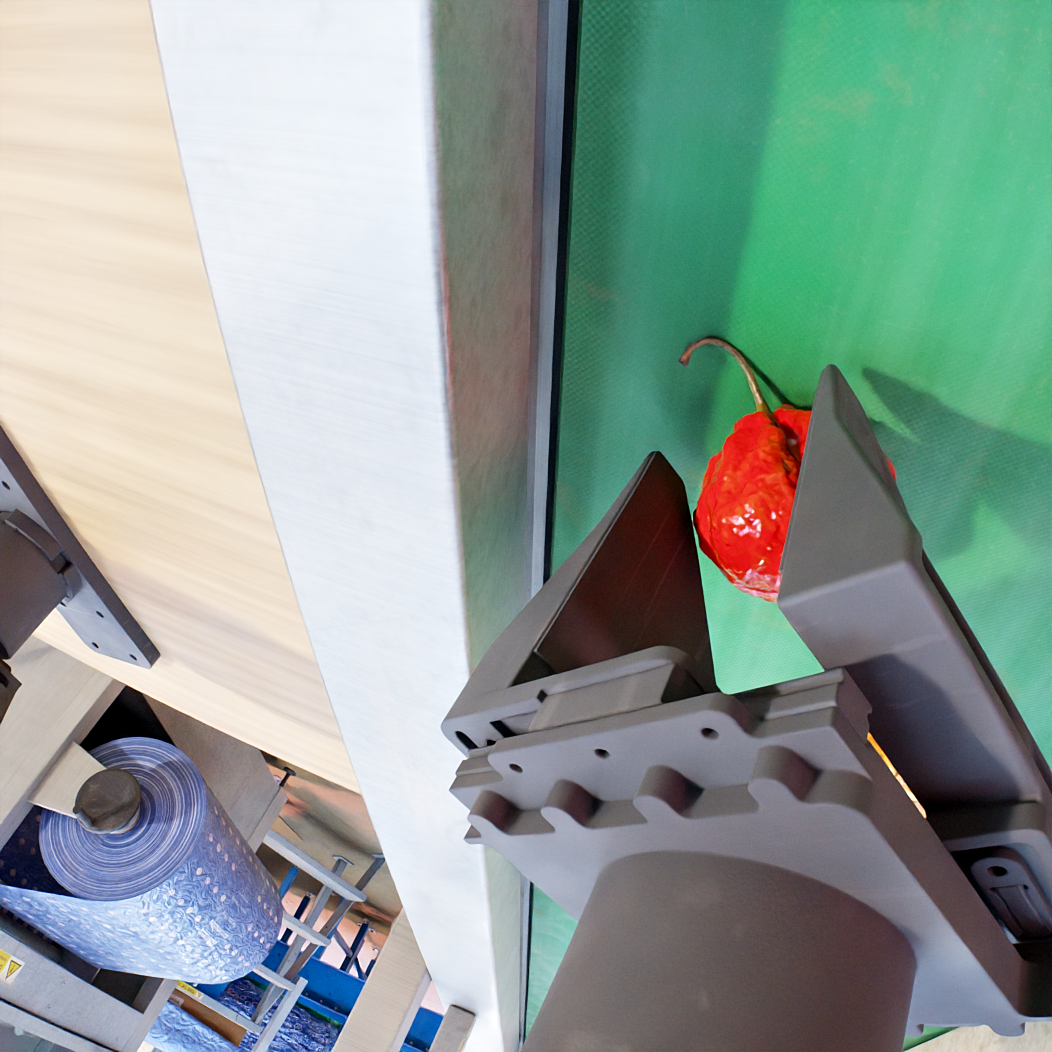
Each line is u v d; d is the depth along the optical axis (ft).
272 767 10.092
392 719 0.872
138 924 5.420
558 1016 0.345
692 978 0.323
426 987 1.914
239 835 6.501
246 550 1.131
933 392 0.563
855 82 0.442
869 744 0.330
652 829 0.381
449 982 1.836
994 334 0.515
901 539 0.334
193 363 0.893
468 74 0.405
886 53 0.424
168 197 0.735
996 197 0.454
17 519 1.278
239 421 0.934
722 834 0.360
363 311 0.492
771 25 0.438
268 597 1.202
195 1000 9.719
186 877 5.382
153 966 6.434
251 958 6.794
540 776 0.428
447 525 0.606
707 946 0.334
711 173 0.517
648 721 0.360
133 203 0.756
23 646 6.255
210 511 1.097
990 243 0.475
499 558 0.737
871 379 0.576
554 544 0.830
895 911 0.346
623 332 0.629
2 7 0.635
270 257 0.488
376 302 0.483
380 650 0.774
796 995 0.313
